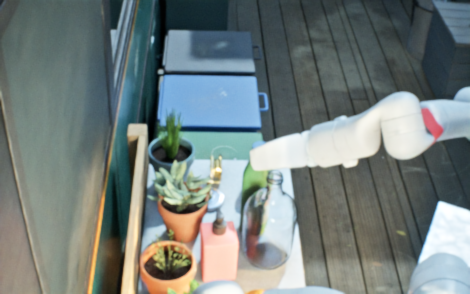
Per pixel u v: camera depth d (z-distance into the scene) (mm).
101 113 1575
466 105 1191
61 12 1070
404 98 1065
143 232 1728
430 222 2928
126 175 2179
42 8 933
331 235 2851
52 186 1037
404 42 4152
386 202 3020
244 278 1625
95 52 1455
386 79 3806
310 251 2777
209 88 2624
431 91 3738
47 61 982
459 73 3402
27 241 879
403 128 1059
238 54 2826
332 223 2906
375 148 1135
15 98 808
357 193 3060
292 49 4007
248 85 2651
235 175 1912
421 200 3037
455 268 843
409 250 2795
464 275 837
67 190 1163
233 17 4283
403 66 3927
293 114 3505
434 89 3652
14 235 812
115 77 1906
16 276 818
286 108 3543
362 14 4408
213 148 2345
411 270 2709
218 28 3874
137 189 1660
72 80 1192
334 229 2879
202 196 1612
